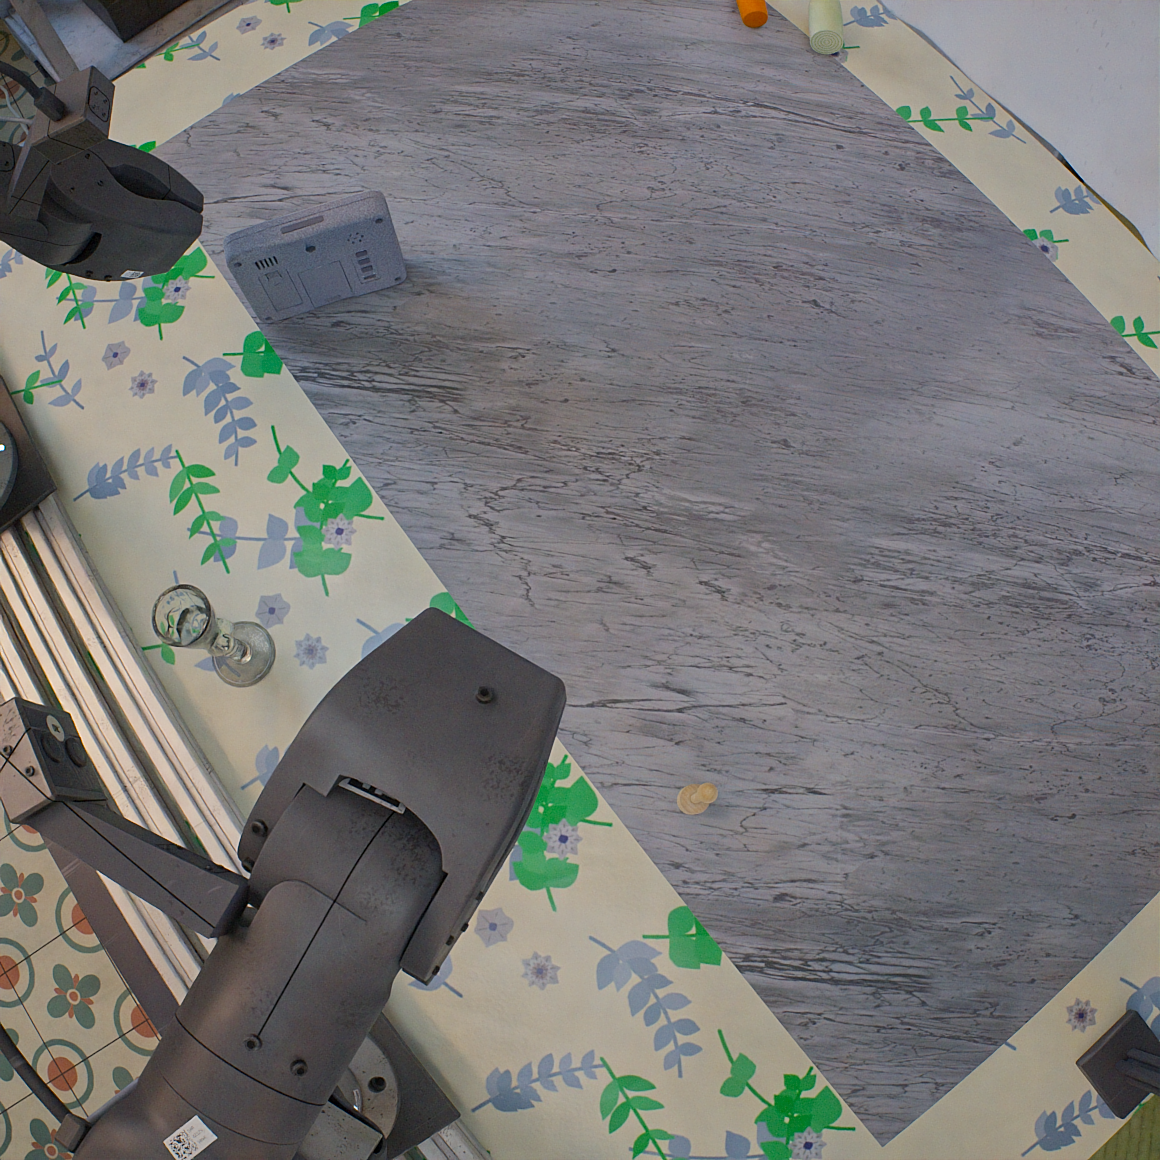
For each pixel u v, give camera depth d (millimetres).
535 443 735
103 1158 276
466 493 724
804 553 711
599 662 690
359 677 335
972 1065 610
